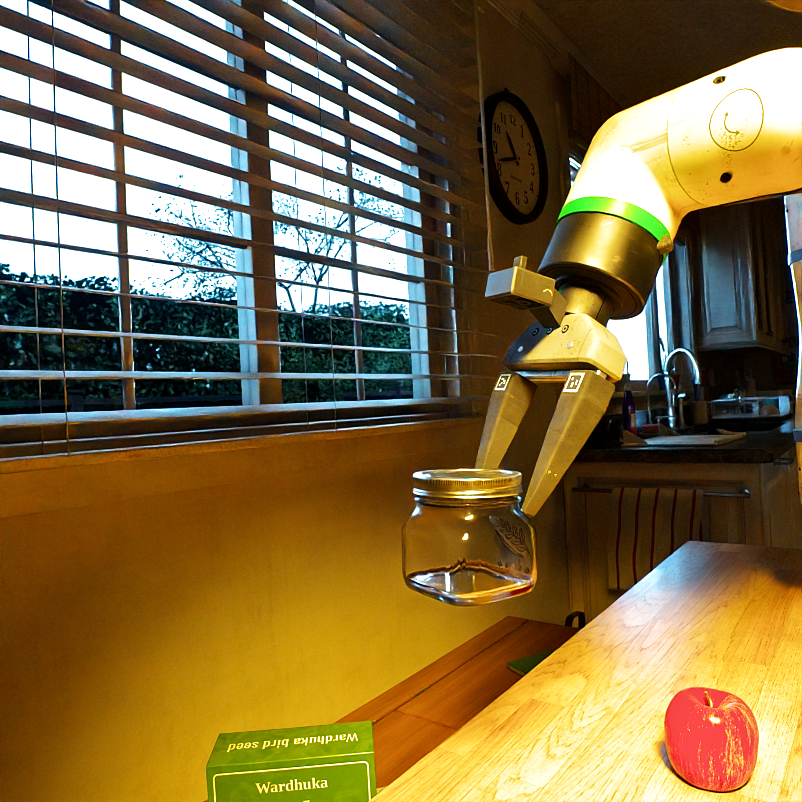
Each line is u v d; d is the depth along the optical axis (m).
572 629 1.707
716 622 0.887
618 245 0.523
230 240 1.040
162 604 0.986
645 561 1.964
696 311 3.859
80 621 0.884
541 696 0.698
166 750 0.977
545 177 2.133
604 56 2.460
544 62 2.272
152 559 0.977
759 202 4.080
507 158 1.944
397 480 1.473
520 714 0.660
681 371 3.825
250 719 1.108
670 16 2.206
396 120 1.342
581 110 2.327
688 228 3.828
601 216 0.533
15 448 0.784
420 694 1.371
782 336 4.672
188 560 1.027
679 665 0.754
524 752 0.587
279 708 1.161
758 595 0.990
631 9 2.157
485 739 0.615
